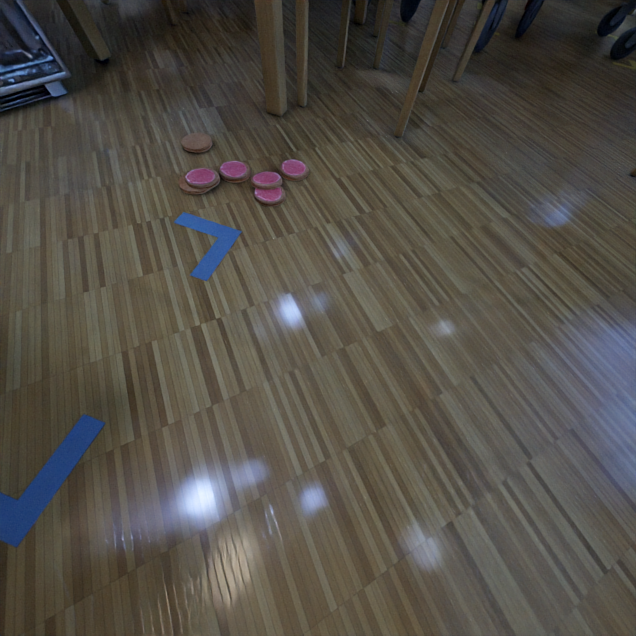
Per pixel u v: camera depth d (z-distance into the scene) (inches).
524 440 16.20
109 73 32.22
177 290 18.84
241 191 24.43
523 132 35.32
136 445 14.12
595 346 20.02
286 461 14.44
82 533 12.26
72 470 13.34
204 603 11.57
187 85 32.66
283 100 30.08
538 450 16.00
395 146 30.63
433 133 32.89
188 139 26.59
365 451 15.06
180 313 18.01
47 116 26.98
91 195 22.39
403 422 16.02
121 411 14.83
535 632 12.15
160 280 19.09
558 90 43.51
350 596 12.12
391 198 26.05
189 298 18.63
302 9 25.02
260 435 14.93
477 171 29.80
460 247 23.71
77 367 15.71
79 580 11.53
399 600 12.22
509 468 15.36
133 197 22.75
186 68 34.73
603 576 13.38
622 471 15.89
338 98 34.84
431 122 34.18
